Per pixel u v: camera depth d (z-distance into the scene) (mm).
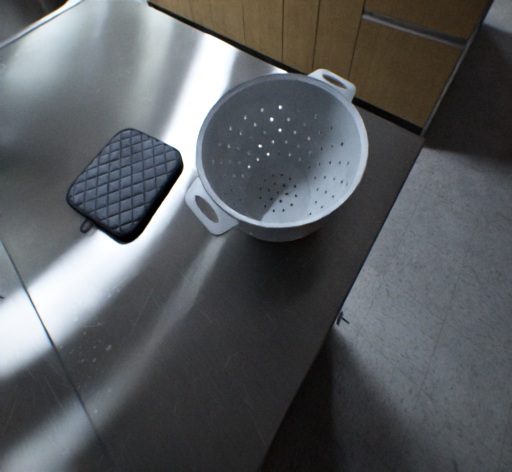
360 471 963
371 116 496
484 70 1936
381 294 1253
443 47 1291
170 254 399
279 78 390
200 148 336
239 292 360
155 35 731
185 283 374
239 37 2209
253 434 284
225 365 319
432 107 1479
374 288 1269
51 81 670
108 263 402
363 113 502
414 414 1025
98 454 277
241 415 293
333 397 1078
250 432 285
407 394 1058
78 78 664
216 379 313
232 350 326
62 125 578
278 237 300
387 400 1055
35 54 749
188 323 347
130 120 563
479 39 2120
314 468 979
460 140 1648
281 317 339
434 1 1218
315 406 1069
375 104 1705
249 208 400
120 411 307
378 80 1604
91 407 312
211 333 338
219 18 2246
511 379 1047
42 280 400
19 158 540
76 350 345
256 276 369
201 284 371
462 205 1433
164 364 326
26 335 315
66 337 354
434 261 1302
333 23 1598
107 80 646
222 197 370
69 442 253
